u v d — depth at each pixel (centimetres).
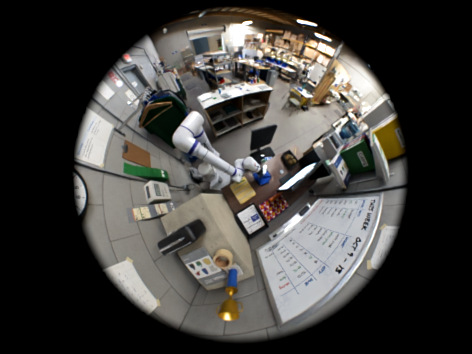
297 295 12.5
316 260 22.7
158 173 64.0
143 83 69.4
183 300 16.8
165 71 105.8
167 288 17.2
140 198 40.3
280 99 261.4
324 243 27.7
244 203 99.8
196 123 45.8
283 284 20.8
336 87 171.5
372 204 16.5
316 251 27.2
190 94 273.5
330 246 23.5
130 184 35.6
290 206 102.6
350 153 43.7
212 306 17.1
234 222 76.5
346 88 214.9
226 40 270.3
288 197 101.6
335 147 106.3
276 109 241.6
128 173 35.9
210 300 21.5
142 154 55.5
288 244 45.9
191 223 31.8
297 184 62.8
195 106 245.1
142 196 42.8
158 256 29.2
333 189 62.0
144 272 14.6
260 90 129.4
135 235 24.1
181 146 43.2
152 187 48.3
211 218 42.5
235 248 41.0
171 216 41.6
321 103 276.9
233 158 193.2
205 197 48.9
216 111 166.2
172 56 228.2
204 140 63.7
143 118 44.9
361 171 37.6
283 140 208.5
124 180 31.3
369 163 28.6
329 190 66.5
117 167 27.3
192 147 46.8
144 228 32.5
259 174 89.2
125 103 32.9
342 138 102.5
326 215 43.8
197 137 55.6
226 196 101.5
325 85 148.7
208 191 174.6
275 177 107.9
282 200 100.4
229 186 104.5
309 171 66.8
